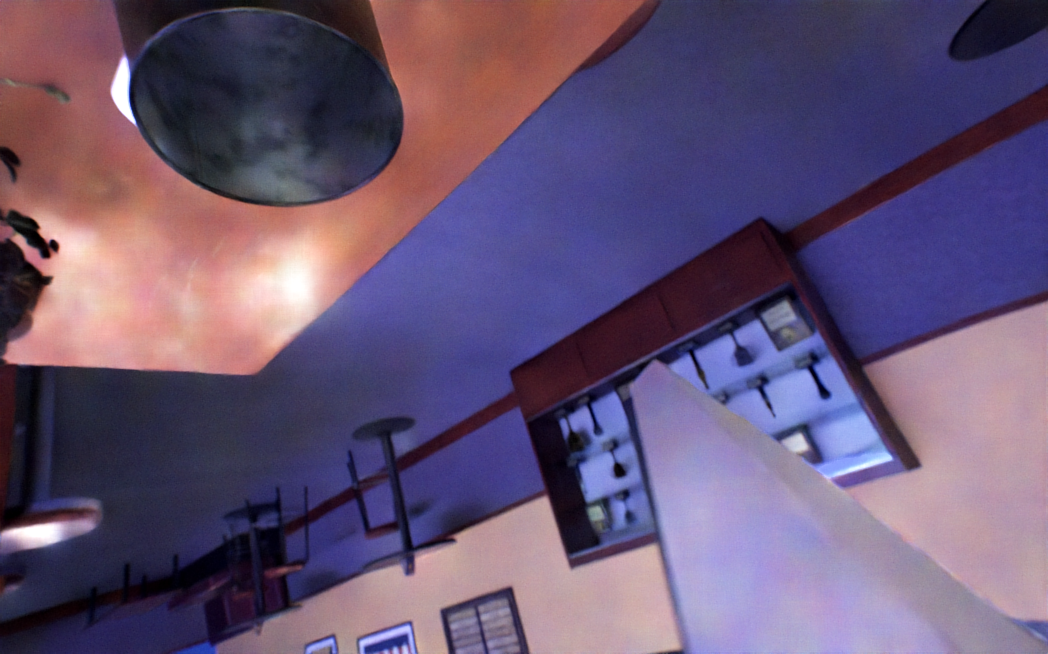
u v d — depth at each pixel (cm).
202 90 28.7
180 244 58.3
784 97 238.3
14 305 41.6
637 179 258.9
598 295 362.9
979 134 308.4
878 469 281.7
